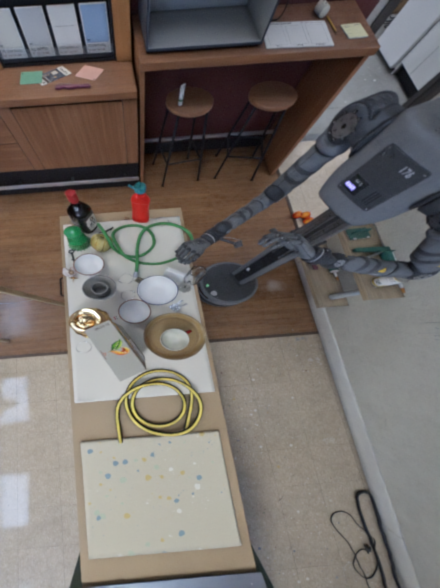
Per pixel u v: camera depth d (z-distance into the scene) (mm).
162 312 824
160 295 838
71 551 1354
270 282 1741
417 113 388
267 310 1689
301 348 1621
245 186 1948
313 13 1139
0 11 1034
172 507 677
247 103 1520
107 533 663
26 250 1826
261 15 1032
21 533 1378
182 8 1116
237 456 1464
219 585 618
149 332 802
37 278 1768
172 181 1968
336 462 1451
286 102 1365
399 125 406
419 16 1949
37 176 1766
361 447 1429
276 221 1865
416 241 1022
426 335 1033
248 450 1472
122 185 1949
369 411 1356
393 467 1261
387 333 1196
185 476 696
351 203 538
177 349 725
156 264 856
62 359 1620
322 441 1480
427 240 503
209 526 665
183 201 1919
